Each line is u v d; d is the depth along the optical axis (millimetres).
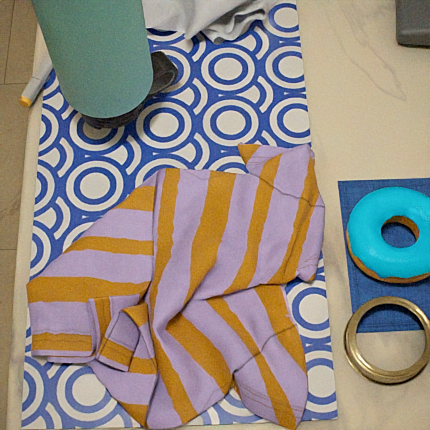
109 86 738
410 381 730
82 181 818
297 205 789
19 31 1869
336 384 729
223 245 761
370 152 838
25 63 1827
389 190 778
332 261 783
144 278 763
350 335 730
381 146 842
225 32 895
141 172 822
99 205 805
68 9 640
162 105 859
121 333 718
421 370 733
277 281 755
